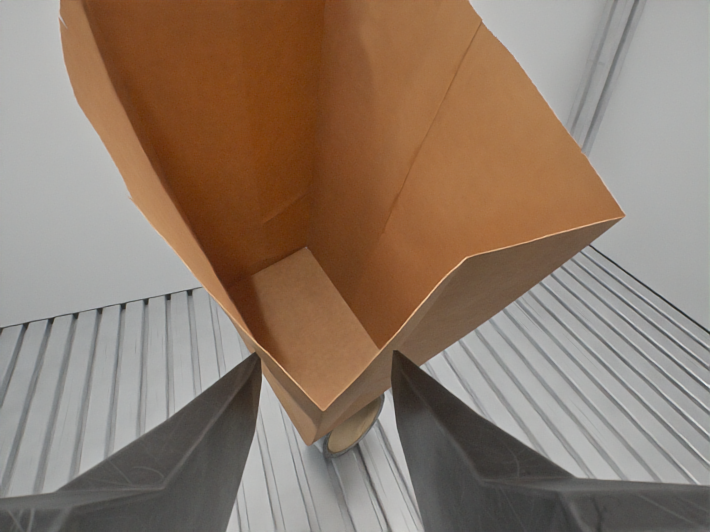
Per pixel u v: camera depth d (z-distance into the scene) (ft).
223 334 2.092
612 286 2.422
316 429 0.425
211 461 0.275
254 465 1.580
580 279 2.470
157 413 1.744
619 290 2.396
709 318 2.139
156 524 0.210
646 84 2.198
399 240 0.770
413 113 0.585
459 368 1.948
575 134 2.523
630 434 1.700
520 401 1.814
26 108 1.615
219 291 0.562
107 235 2.012
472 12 0.441
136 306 2.239
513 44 2.146
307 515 1.449
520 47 2.169
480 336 2.137
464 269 0.344
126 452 0.244
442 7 0.476
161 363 1.946
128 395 1.810
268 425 1.709
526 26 2.113
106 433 1.676
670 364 1.983
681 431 1.714
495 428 0.276
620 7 2.112
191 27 0.496
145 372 1.953
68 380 1.866
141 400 1.837
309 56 0.662
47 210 1.855
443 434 0.274
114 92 0.474
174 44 0.509
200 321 2.159
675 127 2.107
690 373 1.956
